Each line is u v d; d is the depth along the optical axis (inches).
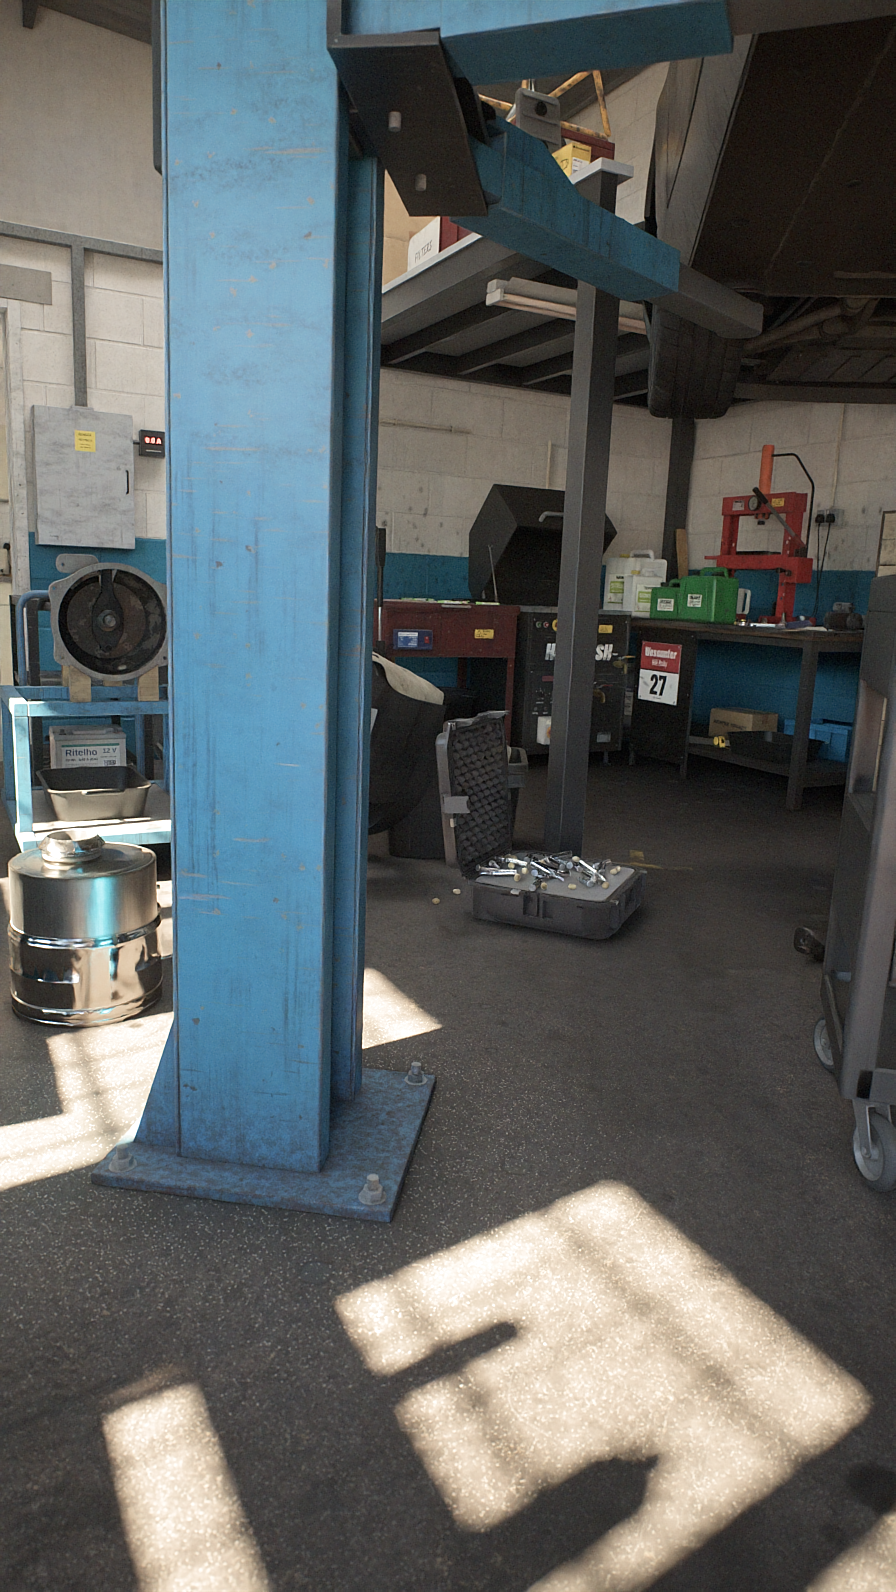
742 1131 70.82
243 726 57.21
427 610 192.93
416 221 182.96
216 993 60.75
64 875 81.11
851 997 62.68
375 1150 65.14
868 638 71.59
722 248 83.61
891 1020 72.18
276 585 55.36
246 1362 47.93
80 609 120.46
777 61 54.12
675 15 41.95
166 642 121.16
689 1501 41.42
